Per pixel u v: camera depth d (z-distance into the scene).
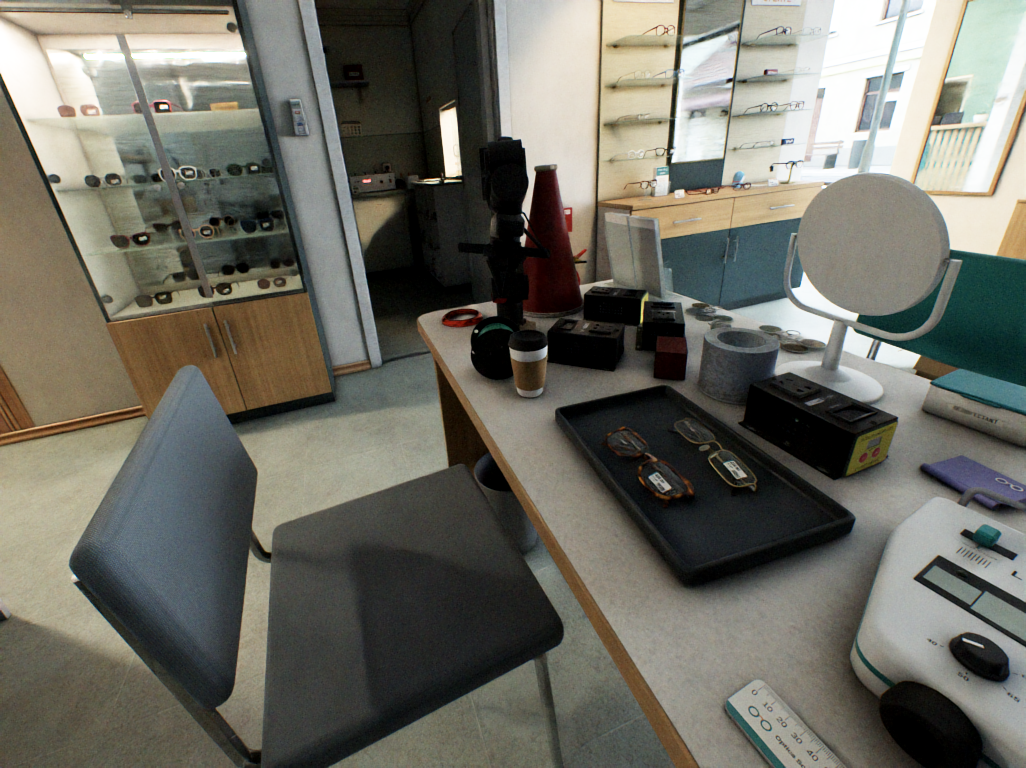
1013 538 0.353
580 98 2.470
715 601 0.380
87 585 0.359
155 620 0.393
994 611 0.301
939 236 0.509
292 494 1.633
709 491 0.491
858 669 0.310
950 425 0.575
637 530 0.457
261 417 2.175
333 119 2.101
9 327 1.980
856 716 0.298
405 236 4.676
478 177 2.849
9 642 1.175
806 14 2.755
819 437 0.519
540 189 1.019
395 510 0.878
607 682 0.974
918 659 0.278
